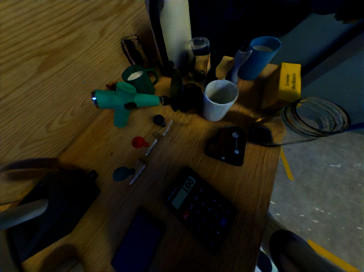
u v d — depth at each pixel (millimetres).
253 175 213
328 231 723
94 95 185
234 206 190
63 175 227
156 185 233
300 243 281
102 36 280
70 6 214
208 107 221
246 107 282
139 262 173
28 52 195
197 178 211
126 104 224
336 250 683
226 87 229
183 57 323
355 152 891
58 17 207
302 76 756
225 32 802
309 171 884
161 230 189
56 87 247
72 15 221
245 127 259
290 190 849
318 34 587
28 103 221
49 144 282
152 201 221
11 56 183
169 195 204
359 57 584
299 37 633
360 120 848
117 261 178
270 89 260
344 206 763
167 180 234
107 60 315
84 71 279
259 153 228
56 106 261
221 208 186
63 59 237
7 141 219
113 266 178
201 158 243
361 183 802
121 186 244
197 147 256
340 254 673
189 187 206
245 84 317
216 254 166
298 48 675
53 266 200
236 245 174
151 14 192
